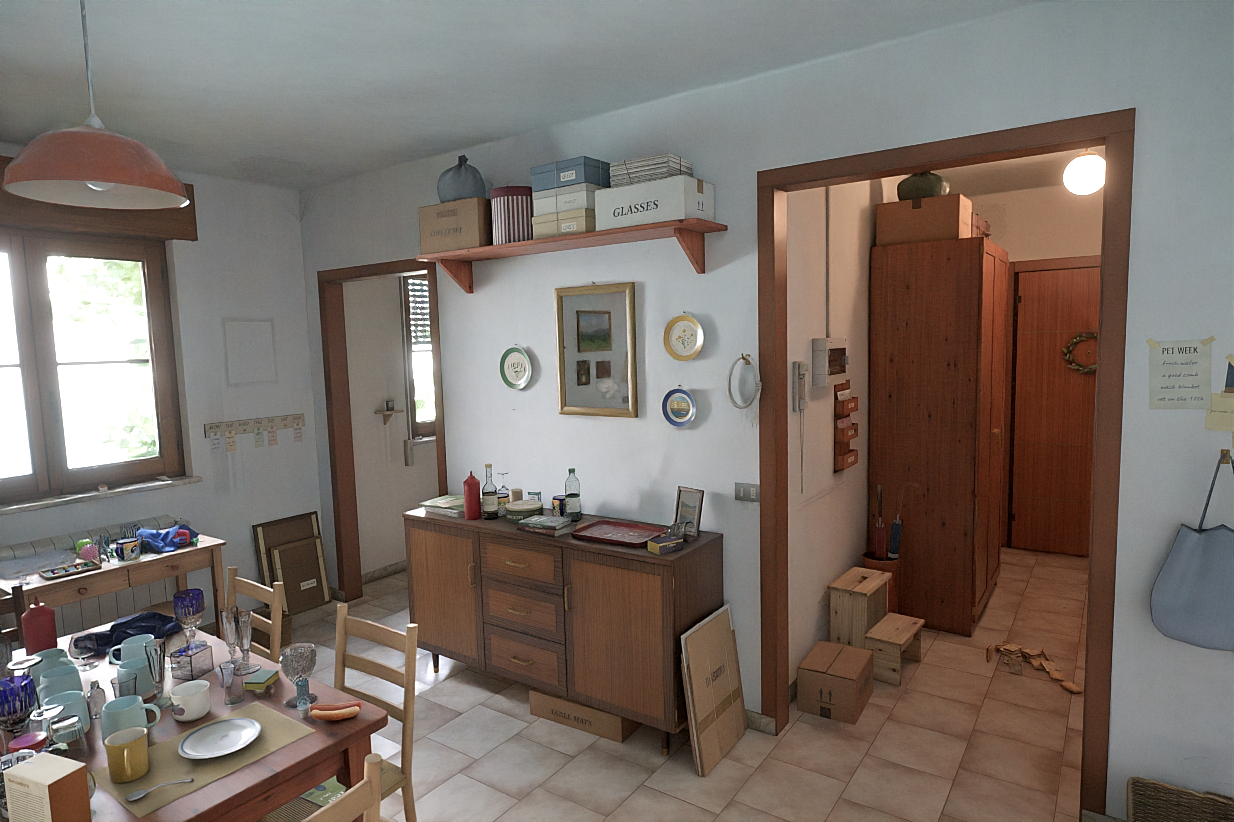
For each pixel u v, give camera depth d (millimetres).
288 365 4692
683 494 3175
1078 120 2267
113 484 3977
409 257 4148
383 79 2797
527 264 3641
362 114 3210
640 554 2857
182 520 4064
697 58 2675
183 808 1522
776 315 2920
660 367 3249
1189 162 2129
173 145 3607
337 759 1840
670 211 2841
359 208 4365
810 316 3425
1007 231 5455
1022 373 5476
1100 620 2365
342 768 1853
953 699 3356
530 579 3218
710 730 2869
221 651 2312
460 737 3150
